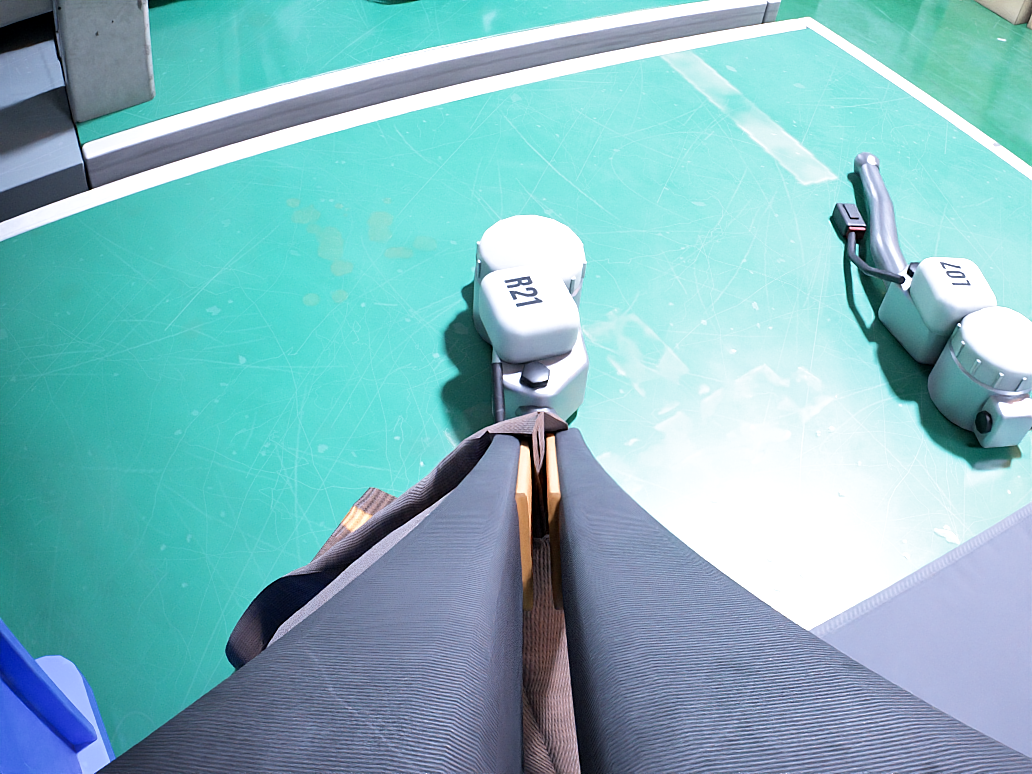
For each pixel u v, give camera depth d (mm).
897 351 313
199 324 241
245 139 333
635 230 327
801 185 377
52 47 326
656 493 244
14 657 106
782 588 230
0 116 282
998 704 212
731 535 239
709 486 250
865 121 435
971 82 2534
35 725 111
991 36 2886
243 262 264
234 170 296
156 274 249
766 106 422
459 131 347
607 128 374
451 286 282
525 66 424
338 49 373
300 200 294
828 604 229
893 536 252
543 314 234
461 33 408
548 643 101
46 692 116
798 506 252
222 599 182
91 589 169
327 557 146
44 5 318
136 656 162
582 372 244
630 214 334
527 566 85
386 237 291
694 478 251
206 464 208
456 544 64
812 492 257
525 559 85
